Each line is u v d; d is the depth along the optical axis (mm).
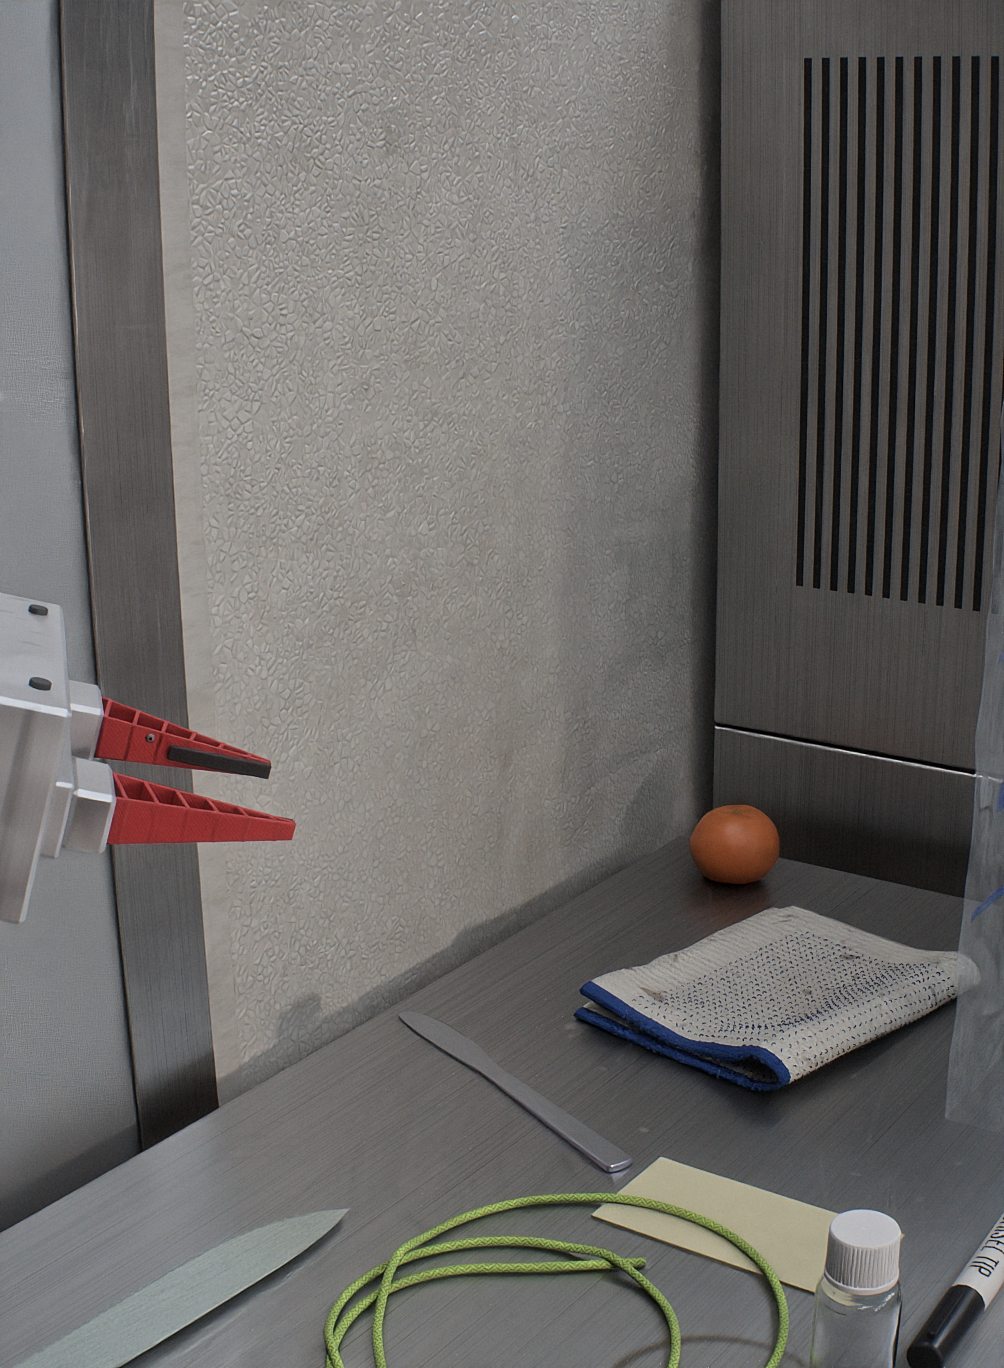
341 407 1014
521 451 1168
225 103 897
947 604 1258
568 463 1216
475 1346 766
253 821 496
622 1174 902
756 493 1325
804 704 1346
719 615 1370
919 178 1187
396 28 996
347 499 1032
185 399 909
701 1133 940
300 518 1001
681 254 1295
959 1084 982
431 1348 764
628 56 1196
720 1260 824
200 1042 994
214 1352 761
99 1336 760
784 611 1336
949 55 1151
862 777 1332
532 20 1100
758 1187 887
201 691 955
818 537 1304
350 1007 1112
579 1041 1044
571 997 1101
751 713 1375
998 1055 1013
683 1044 1016
